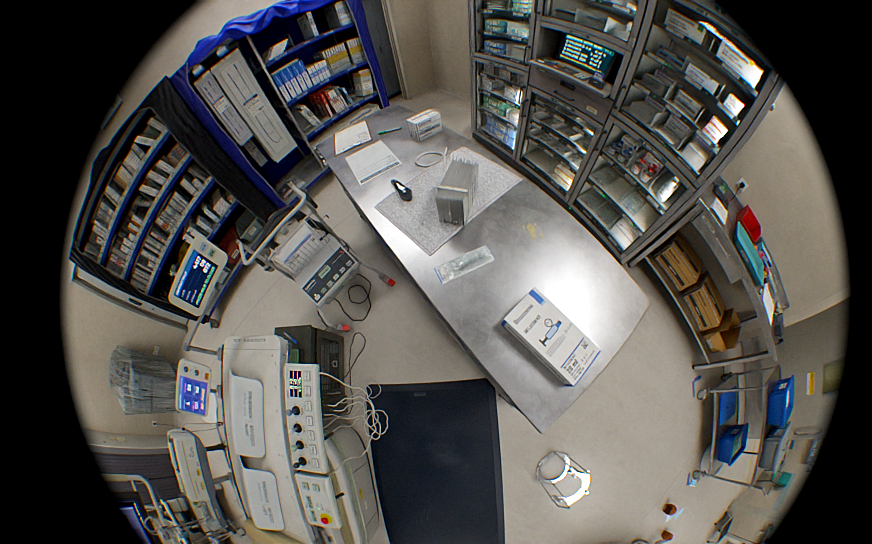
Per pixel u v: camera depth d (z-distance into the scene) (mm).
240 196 1254
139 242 470
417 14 1346
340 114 1551
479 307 658
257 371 704
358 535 752
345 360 1484
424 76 2432
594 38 458
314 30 651
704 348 1082
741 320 890
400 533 1035
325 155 974
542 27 610
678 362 1283
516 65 985
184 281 428
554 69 786
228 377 697
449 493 1151
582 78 729
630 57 414
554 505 1063
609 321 617
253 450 554
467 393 1368
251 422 595
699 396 1114
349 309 1601
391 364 1462
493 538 997
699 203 699
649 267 1564
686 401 1160
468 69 1993
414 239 737
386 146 933
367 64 1392
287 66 816
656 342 1363
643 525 814
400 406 1361
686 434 1057
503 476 1182
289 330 1116
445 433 1293
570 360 536
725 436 729
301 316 1609
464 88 2358
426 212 770
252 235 1656
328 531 592
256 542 339
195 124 490
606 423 1227
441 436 1288
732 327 916
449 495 1146
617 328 608
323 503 537
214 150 781
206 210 1041
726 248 642
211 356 1536
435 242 728
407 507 1118
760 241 517
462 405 1346
